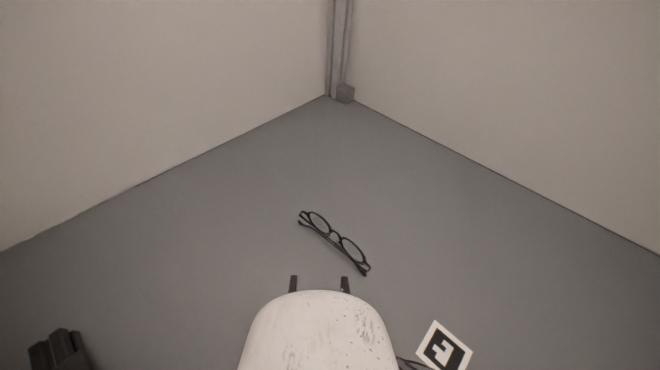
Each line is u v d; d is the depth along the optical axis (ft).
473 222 1.340
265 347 0.320
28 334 0.930
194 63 1.278
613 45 0.988
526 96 1.277
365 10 1.639
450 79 1.496
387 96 1.886
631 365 0.932
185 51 1.217
